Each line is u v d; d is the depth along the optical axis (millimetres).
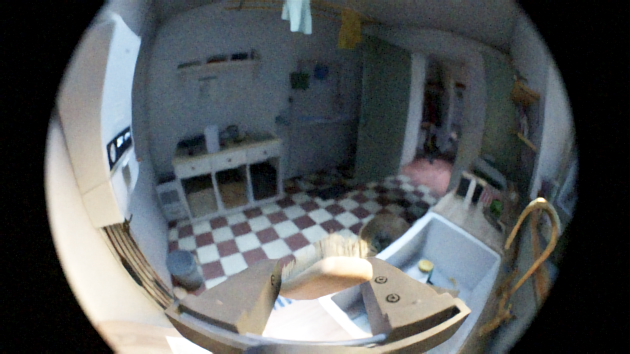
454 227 589
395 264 601
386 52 2006
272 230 1848
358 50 2618
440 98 3925
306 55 2230
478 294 318
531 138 374
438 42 1714
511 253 302
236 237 1716
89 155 167
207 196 1804
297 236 1791
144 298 415
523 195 464
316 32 2141
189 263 1206
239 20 1561
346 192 2521
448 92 3645
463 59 1484
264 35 1825
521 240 262
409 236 579
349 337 279
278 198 2333
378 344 55
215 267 1346
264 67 2020
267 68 2045
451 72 3342
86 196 162
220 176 2223
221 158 1726
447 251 611
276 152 2045
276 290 120
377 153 2608
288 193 2475
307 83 2337
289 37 1997
